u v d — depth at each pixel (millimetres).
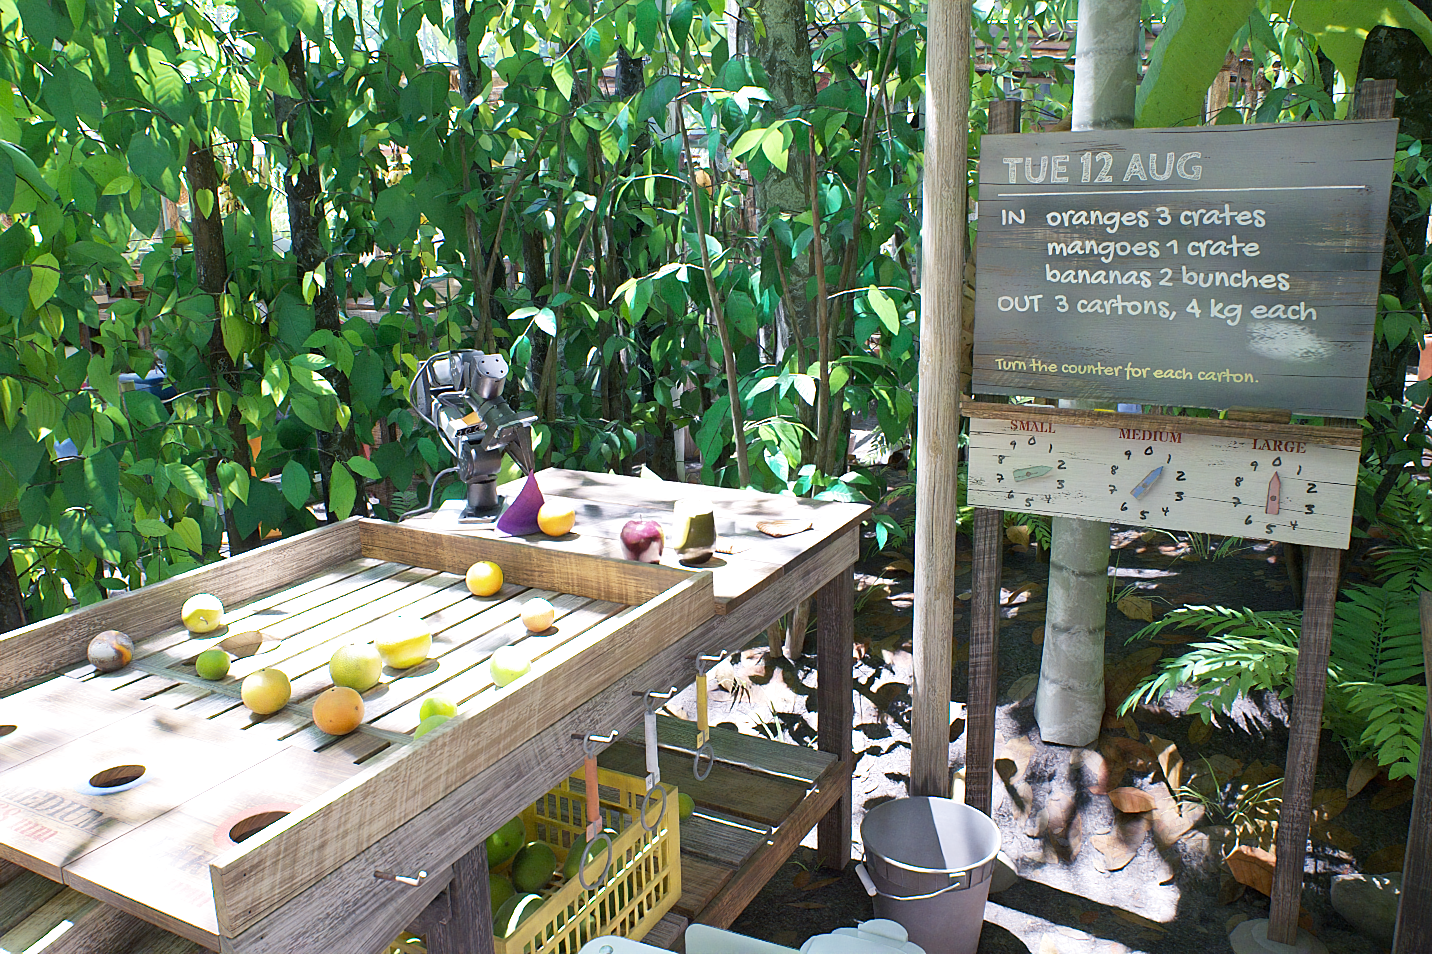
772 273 3364
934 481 2296
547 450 3674
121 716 1561
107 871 1202
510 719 1426
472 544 2078
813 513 2356
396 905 1280
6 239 2593
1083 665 2736
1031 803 2693
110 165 2719
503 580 2061
